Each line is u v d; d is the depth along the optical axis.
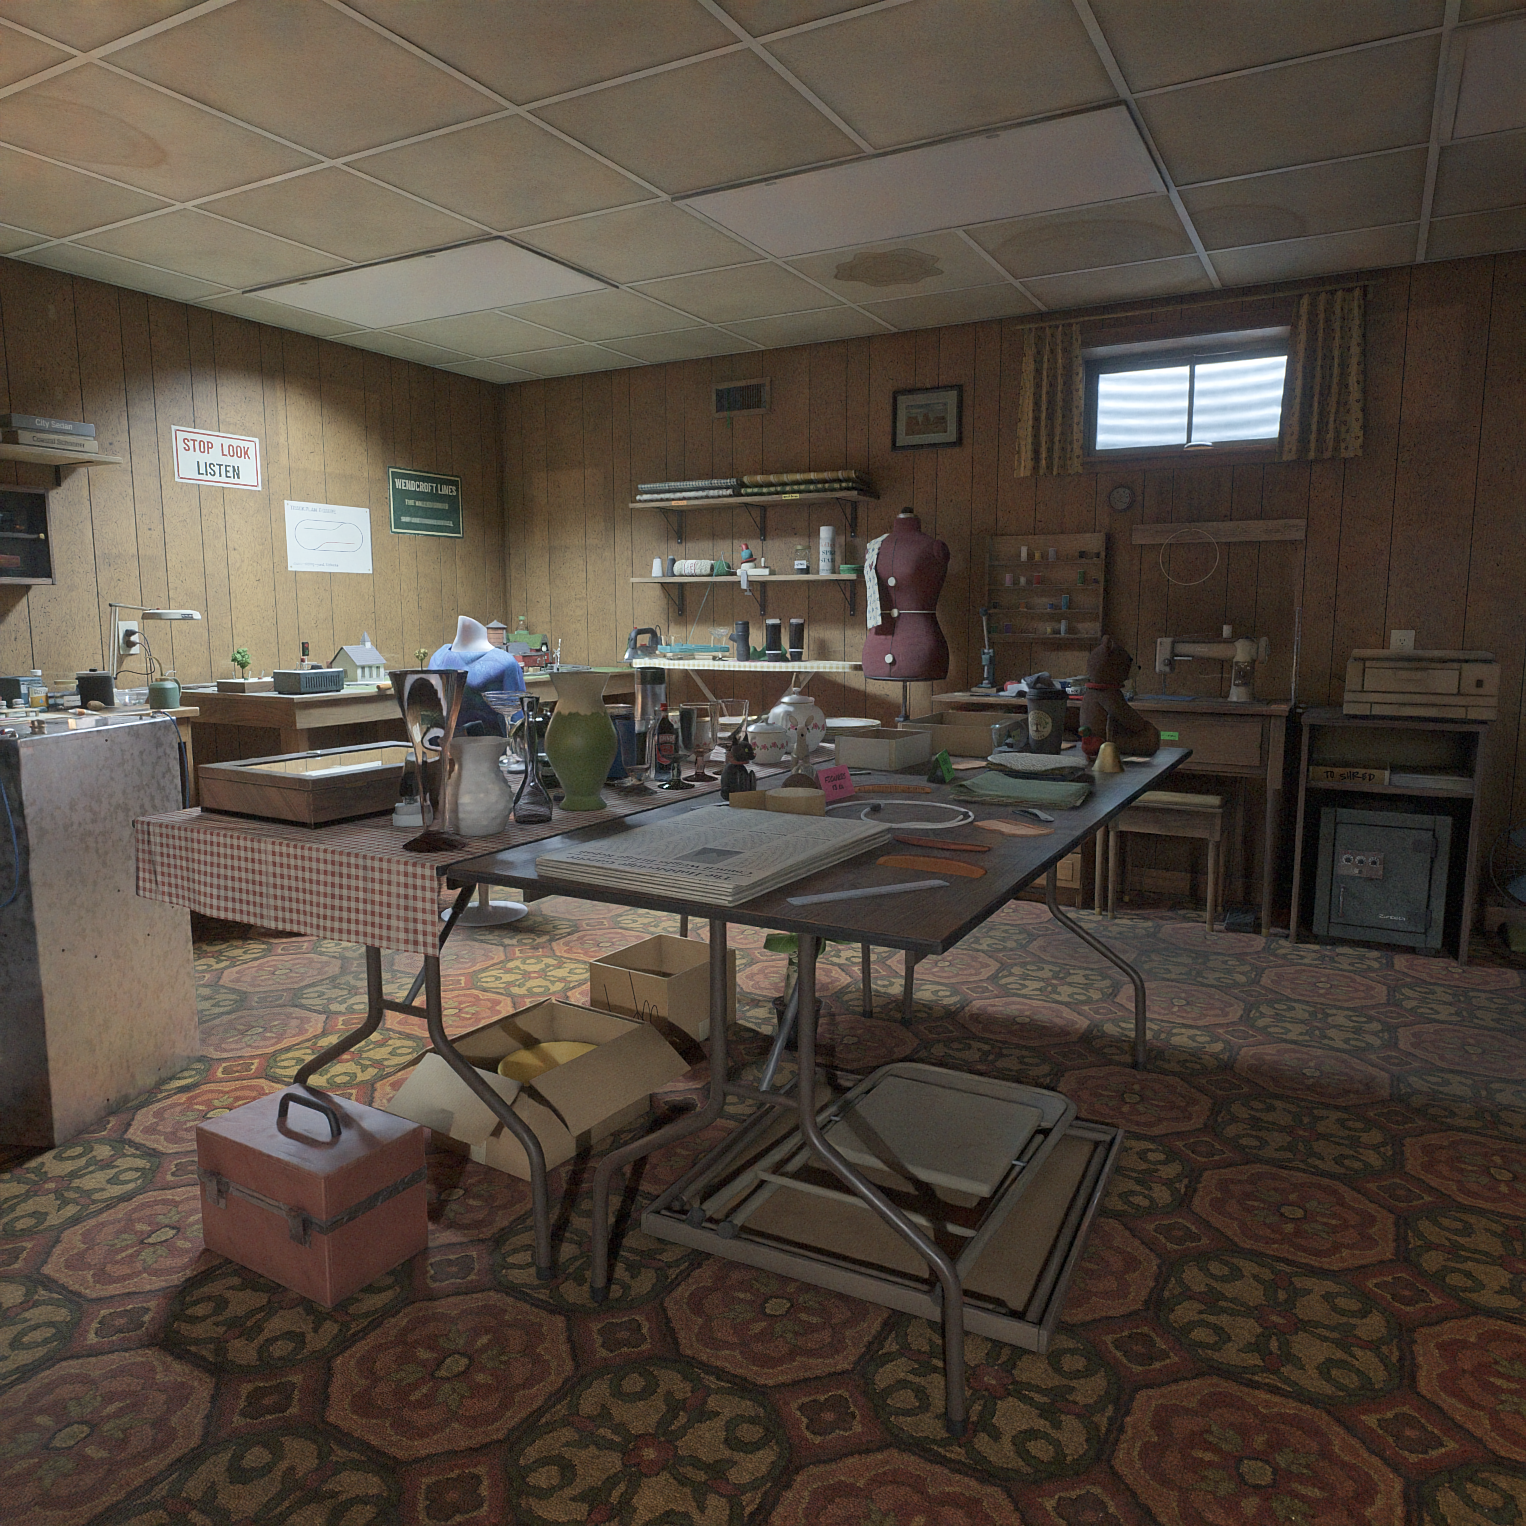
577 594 5.401
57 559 3.700
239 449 4.260
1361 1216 1.957
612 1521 1.303
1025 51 2.224
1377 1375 1.551
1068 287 3.854
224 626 4.253
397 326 4.323
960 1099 2.247
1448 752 3.683
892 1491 1.347
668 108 2.476
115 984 2.364
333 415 4.631
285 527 4.463
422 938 1.480
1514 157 2.749
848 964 3.350
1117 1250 1.854
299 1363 1.577
